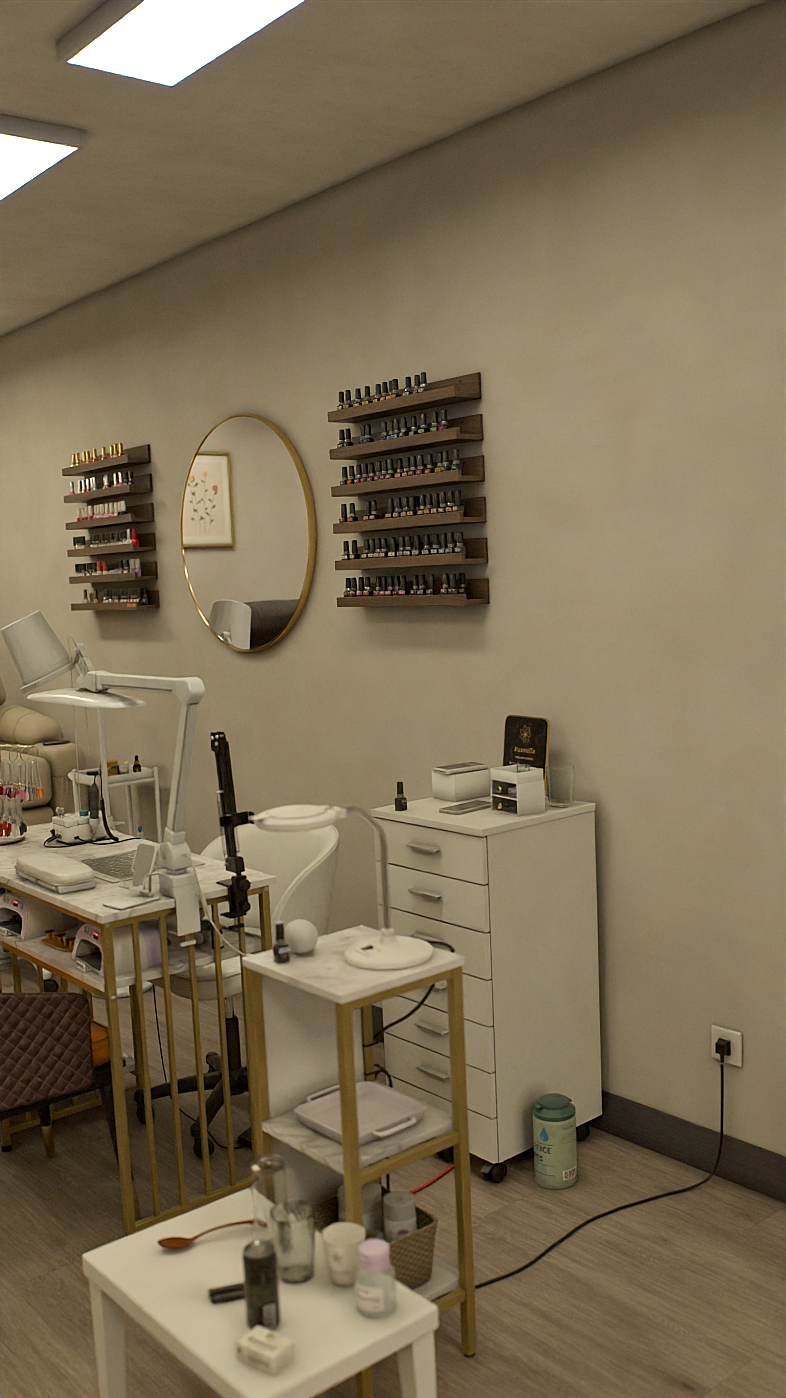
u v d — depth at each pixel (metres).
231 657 4.492
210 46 2.633
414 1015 3.195
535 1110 3.024
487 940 2.962
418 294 3.543
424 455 3.592
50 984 4.633
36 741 5.391
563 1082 3.164
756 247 2.696
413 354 3.585
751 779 2.848
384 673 3.831
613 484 3.071
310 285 3.922
